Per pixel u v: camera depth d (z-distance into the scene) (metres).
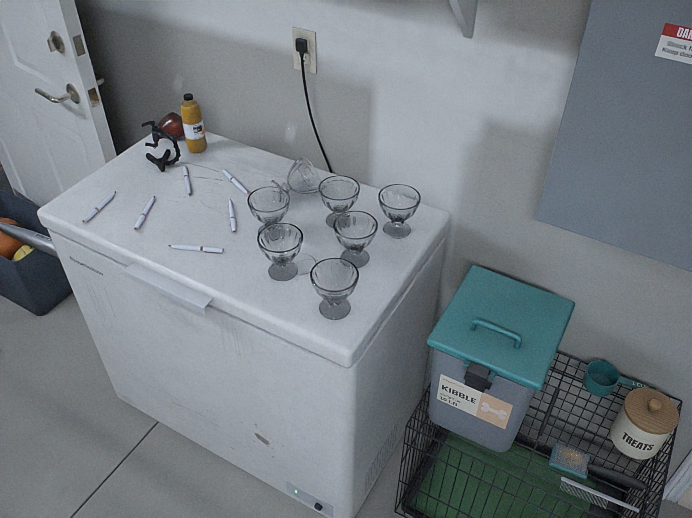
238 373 1.552
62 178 2.257
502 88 1.381
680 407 1.583
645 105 1.140
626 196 1.268
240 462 1.911
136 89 2.027
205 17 1.693
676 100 1.106
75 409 2.137
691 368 1.571
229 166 1.732
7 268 2.309
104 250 1.516
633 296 1.532
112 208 1.593
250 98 1.792
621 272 1.509
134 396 2.041
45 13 1.674
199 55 1.792
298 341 1.313
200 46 1.768
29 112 2.123
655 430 1.386
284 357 1.390
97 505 1.882
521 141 1.437
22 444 2.033
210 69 1.803
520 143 1.441
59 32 1.680
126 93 2.065
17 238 2.302
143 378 1.902
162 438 2.057
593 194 1.305
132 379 1.956
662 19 1.039
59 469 1.969
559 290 1.640
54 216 1.570
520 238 1.604
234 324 1.415
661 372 1.628
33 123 2.153
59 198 1.624
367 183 1.760
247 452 1.833
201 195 1.634
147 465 1.984
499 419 1.395
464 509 1.855
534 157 1.444
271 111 1.781
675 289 1.460
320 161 1.802
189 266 1.434
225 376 1.600
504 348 1.317
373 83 1.548
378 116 1.601
